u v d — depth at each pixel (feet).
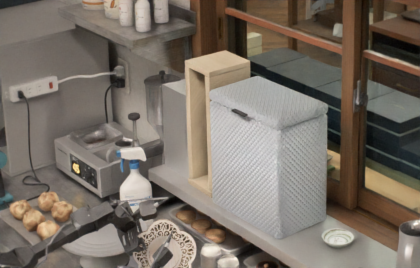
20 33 12.306
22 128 12.353
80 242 10.170
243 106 9.637
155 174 11.143
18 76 12.136
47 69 12.356
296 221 9.745
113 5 11.471
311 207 9.830
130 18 11.216
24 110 12.306
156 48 11.269
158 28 11.149
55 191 12.028
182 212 11.306
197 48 11.338
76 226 9.168
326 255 9.380
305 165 9.624
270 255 10.401
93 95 12.864
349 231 9.619
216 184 10.305
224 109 9.891
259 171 9.653
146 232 9.844
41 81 12.251
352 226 9.883
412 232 8.496
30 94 12.200
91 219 9.220
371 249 9.458
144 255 9.888
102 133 12.805
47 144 12.631
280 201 9.536
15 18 12.914
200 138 10.731
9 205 11.723
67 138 12.467
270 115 9.369
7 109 12.159
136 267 10.339
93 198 11.825
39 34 12.245
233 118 9.801
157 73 12.221
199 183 10.729
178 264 9.898
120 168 11.808
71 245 10.121
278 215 9.584
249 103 9.667
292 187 9.588
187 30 11.189
